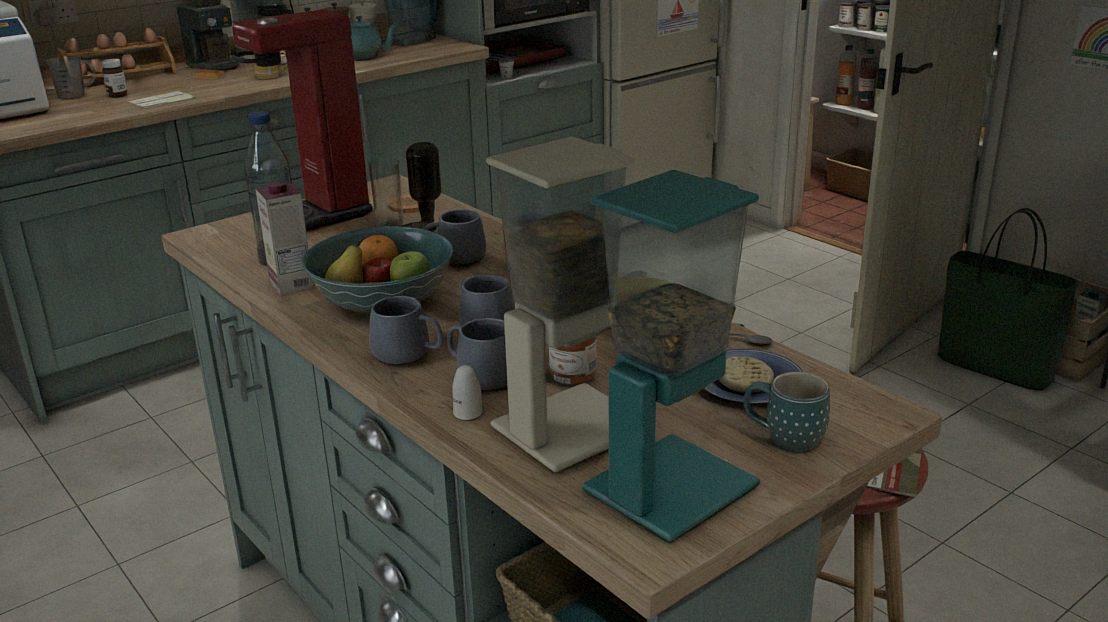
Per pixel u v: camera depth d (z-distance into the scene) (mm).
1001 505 2846
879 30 4685
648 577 1253
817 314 3905
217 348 2328
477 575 1703
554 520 1356
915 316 3797
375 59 3787
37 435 3285
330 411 1898
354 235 2023
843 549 2698
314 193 2343
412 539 1792
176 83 3535
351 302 1838
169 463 3127
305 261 1902
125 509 2928
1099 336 3593
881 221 3317
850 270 4253
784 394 1520
